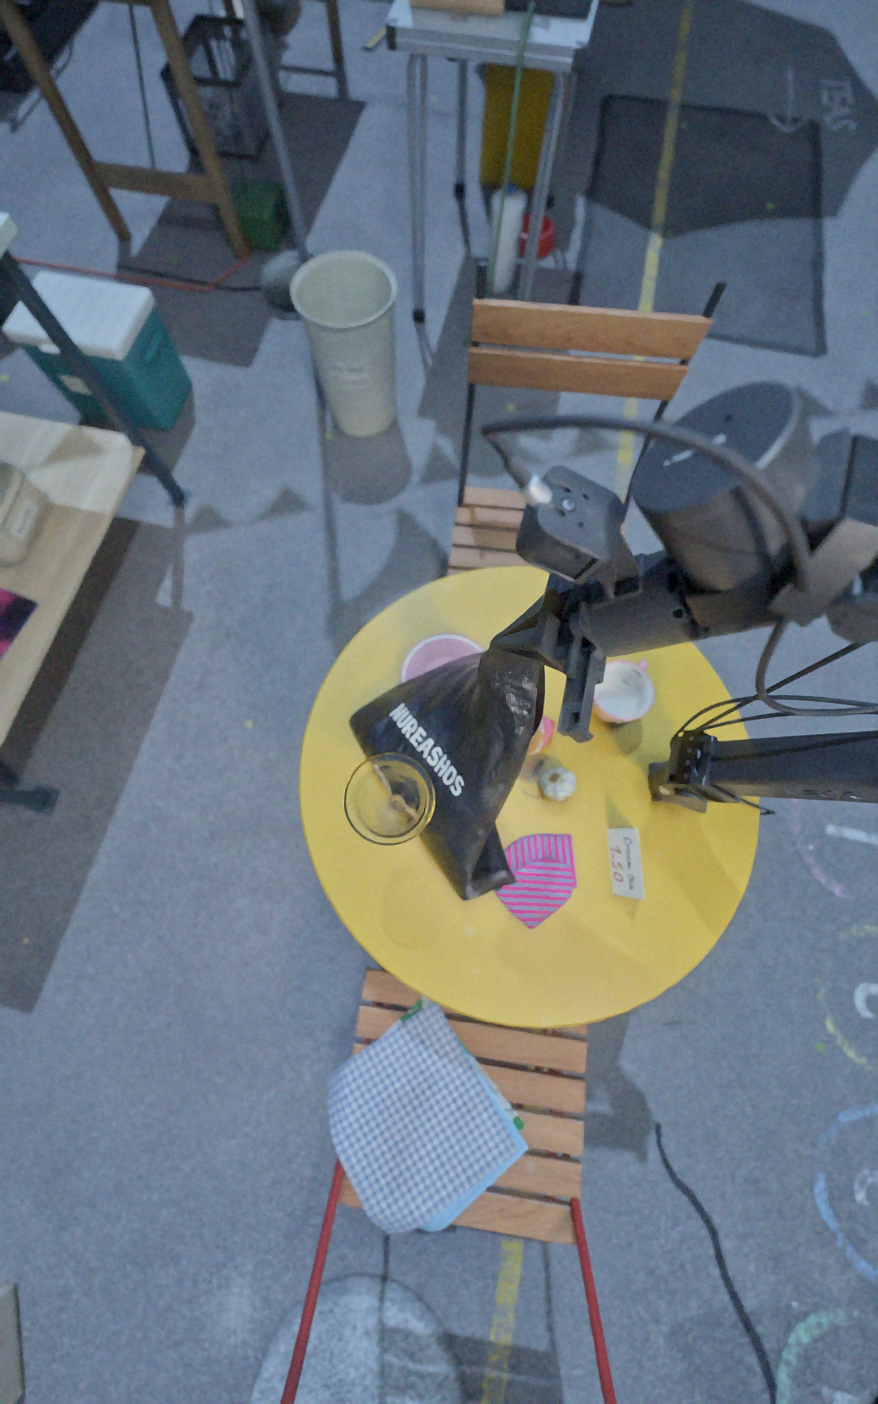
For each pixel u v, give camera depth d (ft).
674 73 7.625
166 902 4.182
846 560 0.580
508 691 1.408
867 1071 3.799
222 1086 3.795
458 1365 3.270
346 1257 3.491
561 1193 2.385
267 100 4.601
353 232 6.615
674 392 2.827
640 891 1.842
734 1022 3.900
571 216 6.684
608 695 2.204
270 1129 3.713
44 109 7.455
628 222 6.641
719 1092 3.765
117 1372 3.322
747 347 5.976
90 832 4.354
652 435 0.498
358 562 5.135
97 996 3.979
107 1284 3.456
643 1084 3.783
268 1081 3.802
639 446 5.551
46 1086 3.801
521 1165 2.418
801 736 1.403
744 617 0.740
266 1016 3.931
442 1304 3.415
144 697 4.717
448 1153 2.421
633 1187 3.598
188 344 6.041
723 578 0.682
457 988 1.888
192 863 4.273
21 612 4.108
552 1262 3.477
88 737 4.605
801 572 0.574
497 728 1.493
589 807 2.084
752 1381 3.291
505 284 6.131
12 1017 3.939
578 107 7.394
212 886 4.217
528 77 5.860
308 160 7.065
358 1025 2.596
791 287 6.267
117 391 5.171
